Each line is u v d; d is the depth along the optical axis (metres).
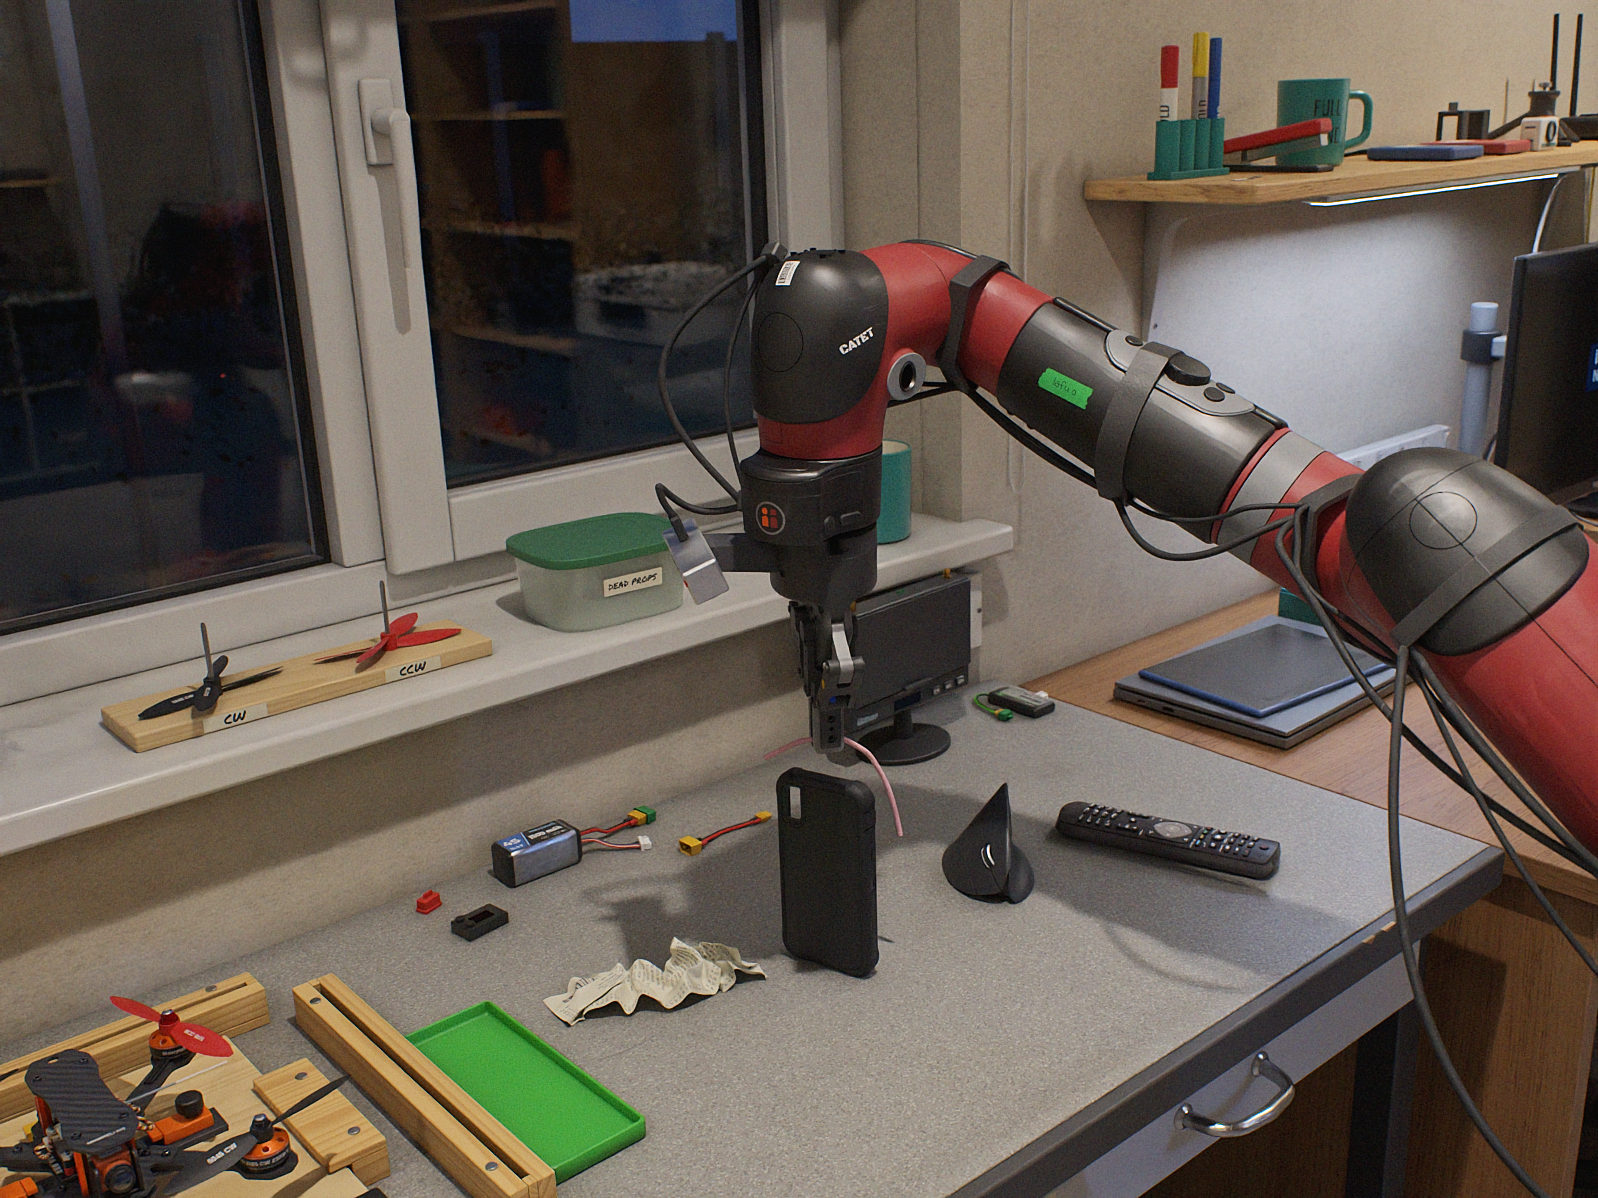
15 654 1.268
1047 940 1.241
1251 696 1.687
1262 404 2.030
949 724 1.669
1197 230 1.864
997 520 1.743
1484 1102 1.500
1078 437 1.054
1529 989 1.437
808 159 1.657
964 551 1.644
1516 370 1.839
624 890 1.344
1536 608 0.766
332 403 1.396
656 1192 0.971
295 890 1.280
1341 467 0.988
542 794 1.420
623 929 1.281
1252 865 1.316
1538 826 1.441
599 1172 0.991
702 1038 1.128
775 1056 1.104
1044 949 1.228
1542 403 1.900
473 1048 1.119
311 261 1.356
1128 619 1.941
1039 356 1.059
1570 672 0.756
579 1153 0.988
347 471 1.419
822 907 1.195
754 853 1.401
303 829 1.273
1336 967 1.198
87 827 1.109
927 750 1.587
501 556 1.543
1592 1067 2.313
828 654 1.089
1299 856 1.359
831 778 1.167
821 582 1.063
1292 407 2.076
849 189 1.718
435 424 1.442
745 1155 1.002
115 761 1.155
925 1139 1.011
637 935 1.271
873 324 1.001
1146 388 1.022
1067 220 1.712
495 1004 1.181
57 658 1.290
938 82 1.588
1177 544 1.974
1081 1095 1.049
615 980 1.178
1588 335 1.942
